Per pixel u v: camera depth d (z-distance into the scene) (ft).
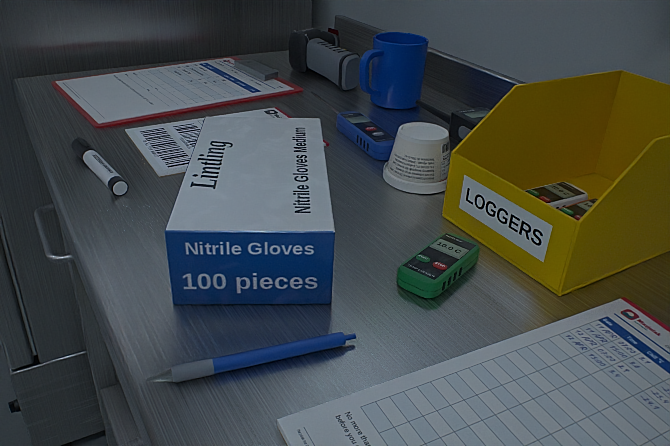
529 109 1.915
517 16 2.744
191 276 1.436
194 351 1.335
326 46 3.118
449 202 1.889
